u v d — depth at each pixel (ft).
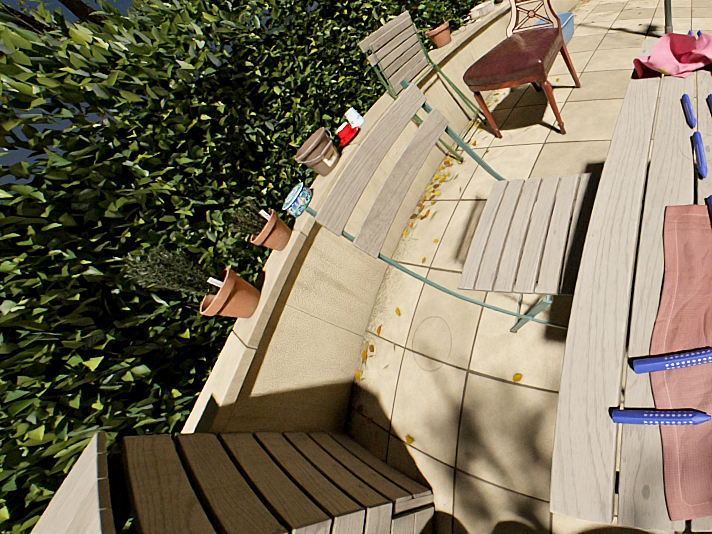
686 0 9.970
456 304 3.235
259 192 1.678
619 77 6.200
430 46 5.311
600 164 4.599
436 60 4.131
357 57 3.048
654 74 1.809
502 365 2.834
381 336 2.825
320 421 1.535
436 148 4.686
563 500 0.581
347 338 2.424
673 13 8.902
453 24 5.926
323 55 2.291
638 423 0.718
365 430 1.954
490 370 2.785
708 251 1.071
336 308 2.329
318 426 1.478
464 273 1.904
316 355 1.810
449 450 2.123
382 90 3.825
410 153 1.529
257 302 1.174
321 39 2.111
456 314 3.154
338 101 2.816
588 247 1.091
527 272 1.923
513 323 3.140
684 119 1.515
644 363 0.801
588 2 10.559
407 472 1.801
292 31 1.552
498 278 1.890
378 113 3.116
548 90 4.213
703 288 0.987
